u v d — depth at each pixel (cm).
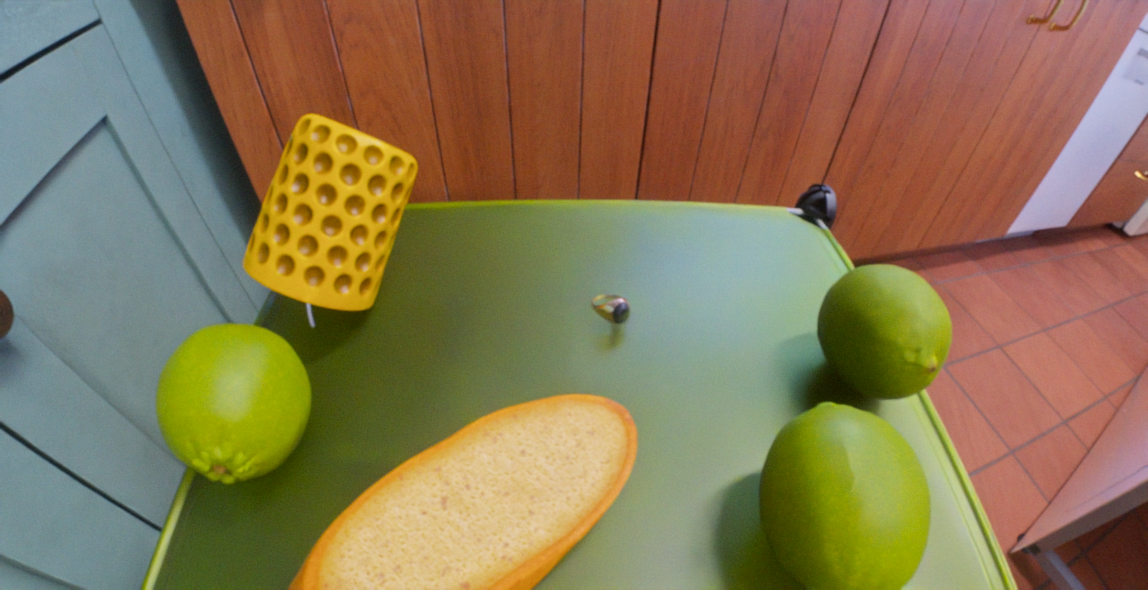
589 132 64.3
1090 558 68.2
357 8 43.7
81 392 27.4
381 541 15.1
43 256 25.7
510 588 14.5
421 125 56.7
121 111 34.6
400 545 15.0
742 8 54.7
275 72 45.8
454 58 51.4
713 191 78.7
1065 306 115.7
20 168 22.9
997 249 132.2
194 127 49.2
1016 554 70.2
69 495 24.4
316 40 44.8
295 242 19.1
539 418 18.4
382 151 19.3
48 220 26.3
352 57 47.6
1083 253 137.2
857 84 67.9
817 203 31.6
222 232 54.9
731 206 32.0
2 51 20.5
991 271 124.2
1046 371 98.6
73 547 23.6
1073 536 57.5
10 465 20.2
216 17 39.1
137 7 36.4
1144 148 103.9
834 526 12.7
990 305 113.5
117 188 34.9
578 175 69.7
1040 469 81.1
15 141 22.4
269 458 16.3
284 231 19.3
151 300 39.0
